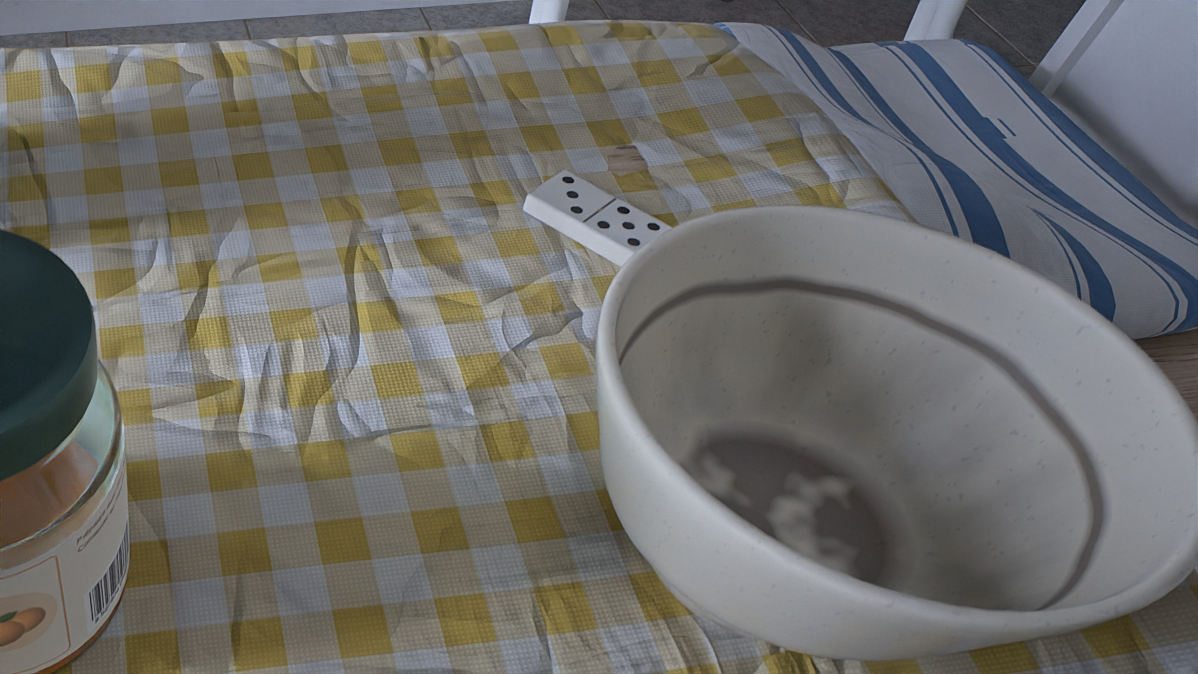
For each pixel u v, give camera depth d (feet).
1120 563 0.709
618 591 0.936
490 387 1.090
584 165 1.323
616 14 6.195
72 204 1.289
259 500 1.005
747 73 1.420
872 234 0.881
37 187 1.311
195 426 1.064
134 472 1.029
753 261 0.909
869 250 0.888
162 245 1.238
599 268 1.200
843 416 0.947
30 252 0.746
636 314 0.875
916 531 0.887
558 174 1.267
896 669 0.885
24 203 1.292
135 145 1.355
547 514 0.990
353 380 1.100
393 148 1.345
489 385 1.092
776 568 0.681
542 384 1.091
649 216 1.215
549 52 1.452
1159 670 0.866
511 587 0.941
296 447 1.045
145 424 1.067
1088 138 2.446
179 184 1.309
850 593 0.657
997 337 0.854
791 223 0.889
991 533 0.841
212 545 0.974
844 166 1.273
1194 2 2.409
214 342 1.137
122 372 1.112
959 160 2.364
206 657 0.902
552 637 0.909
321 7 6.219
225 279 1.199
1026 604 0.746
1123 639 0.885
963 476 0.878
